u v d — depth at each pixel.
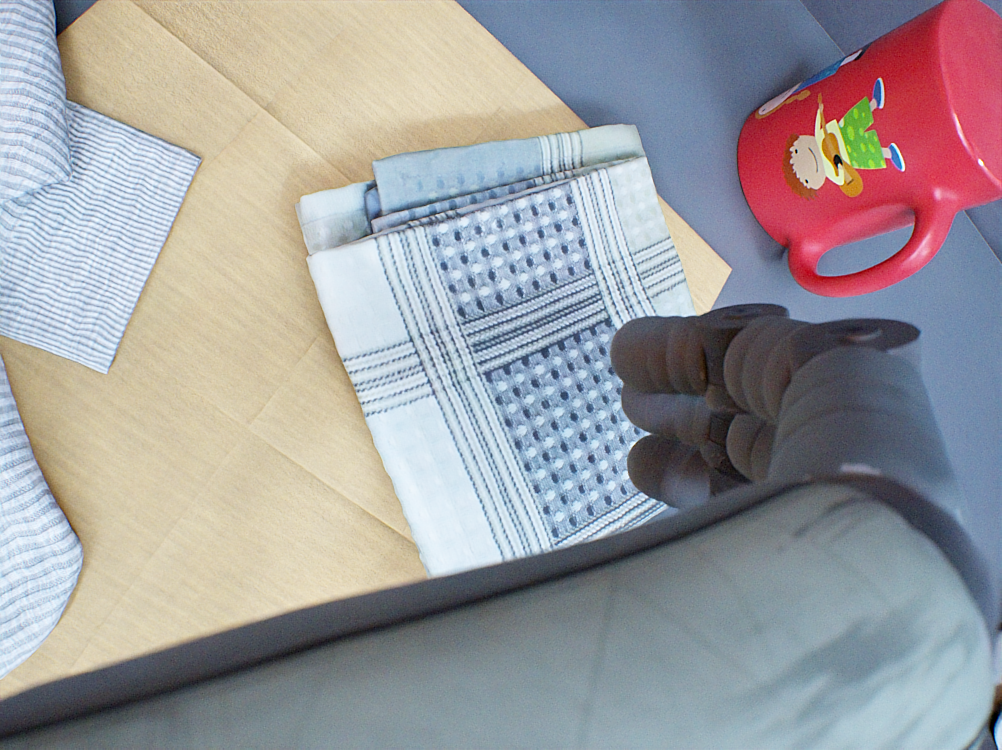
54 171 0.200
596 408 0.274
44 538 0.195
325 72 0.259
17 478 0.191
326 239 0.241
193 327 0.231
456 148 0.260
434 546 0.237
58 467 0.210
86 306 0.213
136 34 0.230
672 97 0.338
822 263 0.375
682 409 0.109
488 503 0.244
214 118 0.240
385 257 0.236
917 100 0.253
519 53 0.302
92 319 0.213
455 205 0.258
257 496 0.235
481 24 0.295
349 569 0.247
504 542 0.246
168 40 0.235
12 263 0.205
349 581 0.246
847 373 0.056
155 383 0.225
